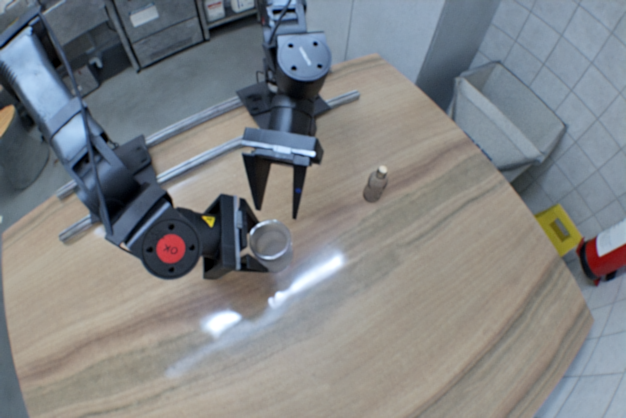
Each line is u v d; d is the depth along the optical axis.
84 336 0.448
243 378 0.436
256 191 0.389
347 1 0.954
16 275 0.490
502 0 0.730
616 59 0.449
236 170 0.621
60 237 0.521
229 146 0.626
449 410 0.400
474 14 0.740
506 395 0.400
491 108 0.750
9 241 0.530
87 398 0.391
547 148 0.675
